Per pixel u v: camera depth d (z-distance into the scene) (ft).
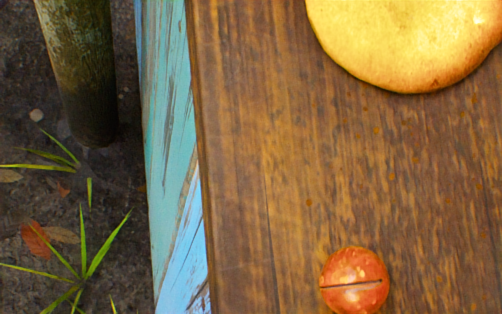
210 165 0.820
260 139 0.839
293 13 0.885
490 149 0.900
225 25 0.863
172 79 1.415
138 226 3.623
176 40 1.265
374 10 0.857
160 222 2.290
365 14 0.855
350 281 0.740
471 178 0.885
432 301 0.838
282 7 0.884
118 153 3.667
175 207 1.562
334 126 0.863
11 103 3.629
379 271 0.751
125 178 3.653
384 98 0.885
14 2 3.754
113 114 3.341
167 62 1.521
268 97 0.853
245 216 0.814
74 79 2.829
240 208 0.815
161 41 1.668
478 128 0.903
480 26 0.893
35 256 3.486
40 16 2.469
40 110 3.637
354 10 0.853
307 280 0.812
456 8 0.882
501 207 0.885
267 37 0.871
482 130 0.904
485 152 0.898
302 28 0.883
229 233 0.805
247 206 0.817
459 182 0.881
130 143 3.692
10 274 3.444
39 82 3.672
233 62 0.854
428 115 0.893
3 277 3.434
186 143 1.202
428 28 0.867
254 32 0.869
